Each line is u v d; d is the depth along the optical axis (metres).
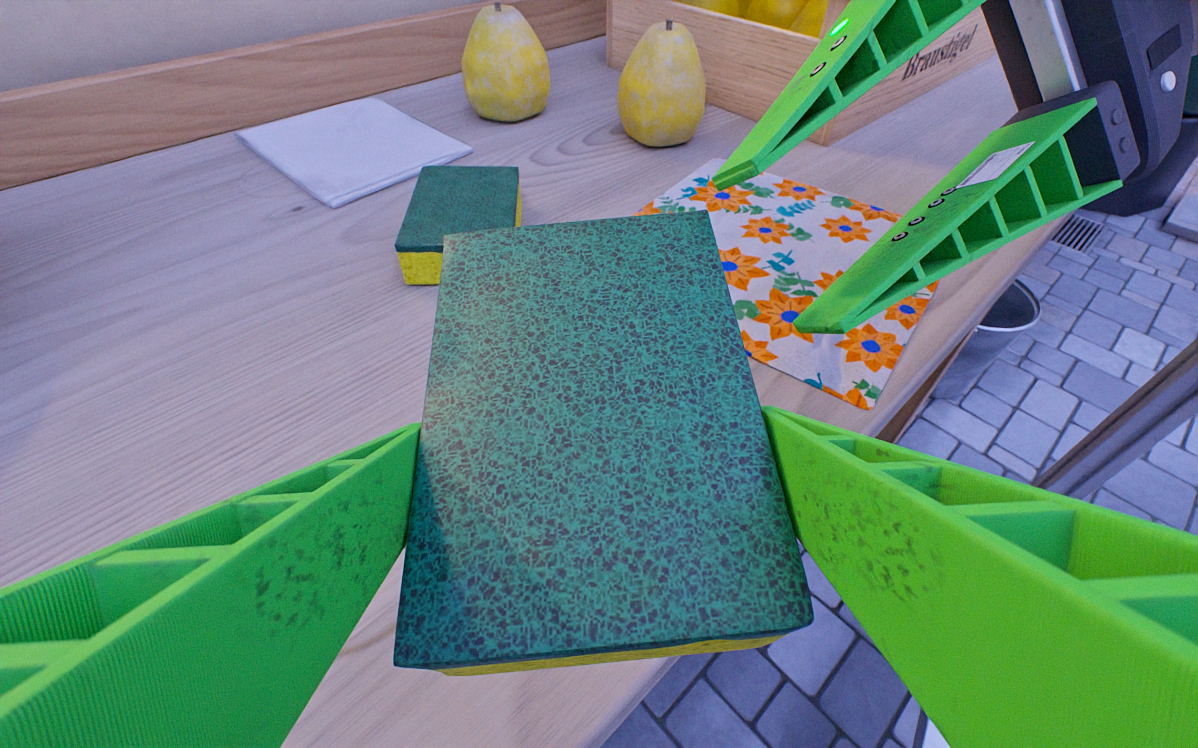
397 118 0.508
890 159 0.471
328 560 0.070
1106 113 0.157
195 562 0.053
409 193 0.419
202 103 0.467
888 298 0.138
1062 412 1.337
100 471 0.241
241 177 0.433
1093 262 1.796
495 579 0.090
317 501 0.068
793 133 0.126
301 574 0.064
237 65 0.470
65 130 0.418
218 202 0.406
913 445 1.260
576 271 0.127
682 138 0.471
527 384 0.111
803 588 0.087
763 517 0.093
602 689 0.184
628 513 0.095
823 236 0.380
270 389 0.276
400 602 0.089
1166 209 2.043
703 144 0.487
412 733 0.174
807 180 0.442
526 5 0.621
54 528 0.222
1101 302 1.643
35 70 0.416
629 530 0.093
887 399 0.277
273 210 0.399
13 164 0.409
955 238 0.144
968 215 0.144
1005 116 0.542
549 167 0.452
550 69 0.624
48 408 0.266
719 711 0.881
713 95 0.546
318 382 0.280
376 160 0.446
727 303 0.120
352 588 0.076
